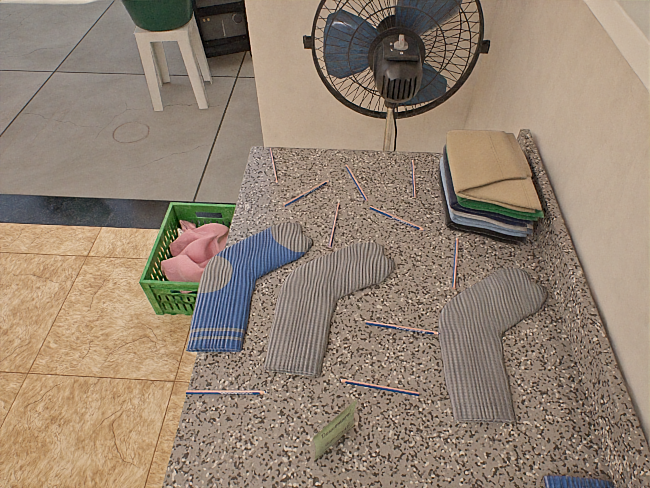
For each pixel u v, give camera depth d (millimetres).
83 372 1640
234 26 2888
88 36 3280
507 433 633
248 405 659
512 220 814
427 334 732
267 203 923
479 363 687
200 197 2216
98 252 1996
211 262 816
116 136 2527
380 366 697
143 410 1552
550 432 634
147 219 2121
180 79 2905
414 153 1024
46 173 2331
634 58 274
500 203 807
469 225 859
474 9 1281
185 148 2458
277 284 795
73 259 1972
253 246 835
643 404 586
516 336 729
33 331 1747
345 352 712
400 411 653
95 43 3213
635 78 631
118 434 1502
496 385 665
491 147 892
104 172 2335
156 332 1743
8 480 1414
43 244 2027
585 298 693
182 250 1842
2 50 3152
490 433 633
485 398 652
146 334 1738
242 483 593
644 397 584
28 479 1415
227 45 2916
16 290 1869
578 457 613
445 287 790
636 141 623
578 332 694
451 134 918
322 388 675
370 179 969
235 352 713
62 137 2523
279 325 732
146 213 2146
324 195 938
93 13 3521
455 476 598
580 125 776
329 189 949
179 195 2225
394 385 678
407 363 700
